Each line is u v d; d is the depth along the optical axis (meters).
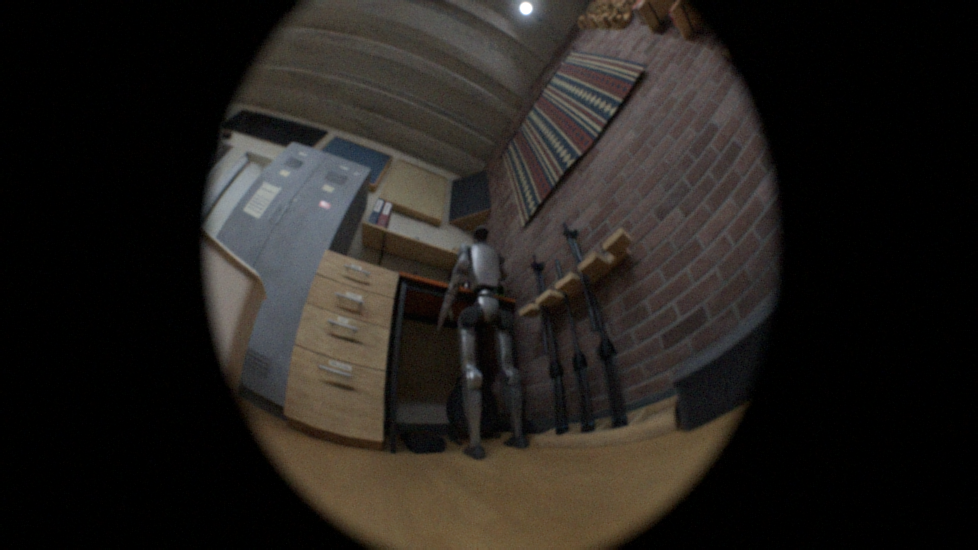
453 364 1.486
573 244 1.035
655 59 0.645
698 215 0.487
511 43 1.784
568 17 1.477
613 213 0.904
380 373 0.726
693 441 0.150
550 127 1.548
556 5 1.371
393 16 1.289
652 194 0.707
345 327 0.711
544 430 0.861
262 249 0.616
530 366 1.159
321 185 1.102
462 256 1.111
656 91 0.674
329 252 0.864
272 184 0.798
